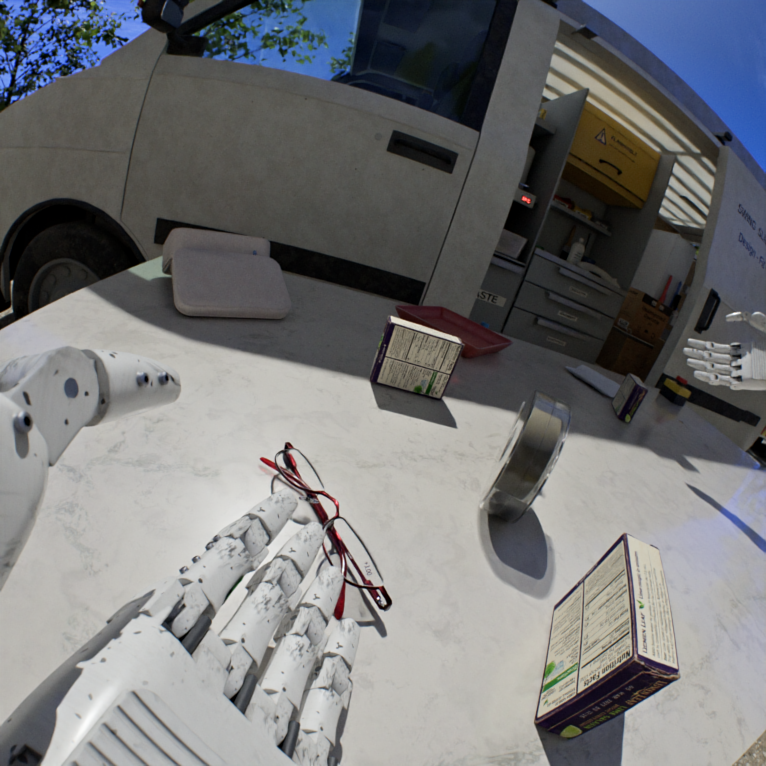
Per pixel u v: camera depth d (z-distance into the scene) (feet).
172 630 0.206
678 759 0.316
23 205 2.737
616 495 1.137
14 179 2.573
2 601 0.300
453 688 0.455
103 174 2.809
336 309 2.076
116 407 0.172
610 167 4.727
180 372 1.010
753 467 2.138
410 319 2.111
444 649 0.518
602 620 0.440
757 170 4.415
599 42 2.931
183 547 0.541
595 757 0.346
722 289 4.048
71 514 0.490
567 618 0.551
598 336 5.665
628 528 0.971
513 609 0.625
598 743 0.370
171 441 0.754
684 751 0.328
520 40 2.856
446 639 0.537
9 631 0.274
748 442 6.396
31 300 3.295
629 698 0.318
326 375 1.295
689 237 9.106
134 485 0.609
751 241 3.905
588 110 4.274
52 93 2.239
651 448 1.686
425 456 1.031
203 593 0.253
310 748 0.228
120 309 1.241
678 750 0.333
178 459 0.715
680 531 1.024
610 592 0.471
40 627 0.308
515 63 2.958
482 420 1.356
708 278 3.938
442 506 0.858
